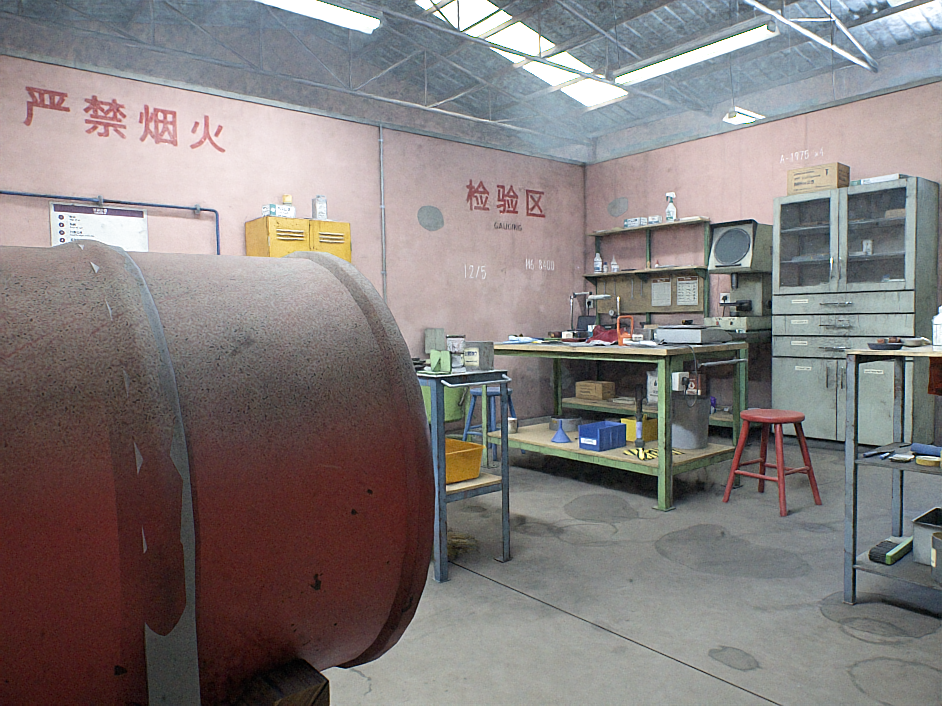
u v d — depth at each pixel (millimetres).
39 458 360
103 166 3968
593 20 10957
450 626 2075
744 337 4709
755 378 5392
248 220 4526
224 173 4416
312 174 4810
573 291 6589
